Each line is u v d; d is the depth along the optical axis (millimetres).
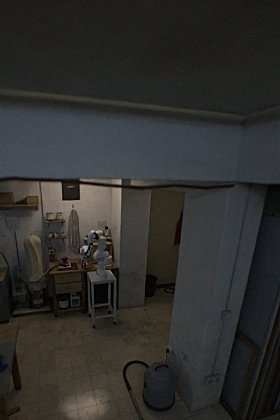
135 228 3896
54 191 3909
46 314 4114
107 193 4170
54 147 1235
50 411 2417
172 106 1320
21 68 875
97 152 1303
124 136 1315
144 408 2472
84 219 4208
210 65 820
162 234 4754
